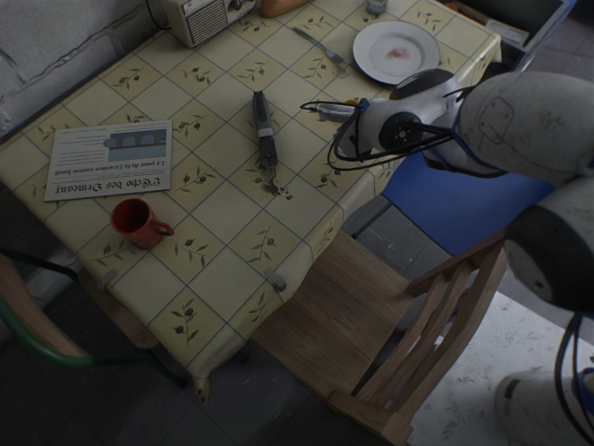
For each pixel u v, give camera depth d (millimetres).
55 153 949
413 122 616
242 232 873
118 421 1382
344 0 1177
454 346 576
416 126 618
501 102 405
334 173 935
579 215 333
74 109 1009
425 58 1067
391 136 628
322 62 1077
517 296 1566
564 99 348
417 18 1147
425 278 972
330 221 888
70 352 758
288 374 1446
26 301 837
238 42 1106
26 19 876
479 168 534
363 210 1717
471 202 1234
